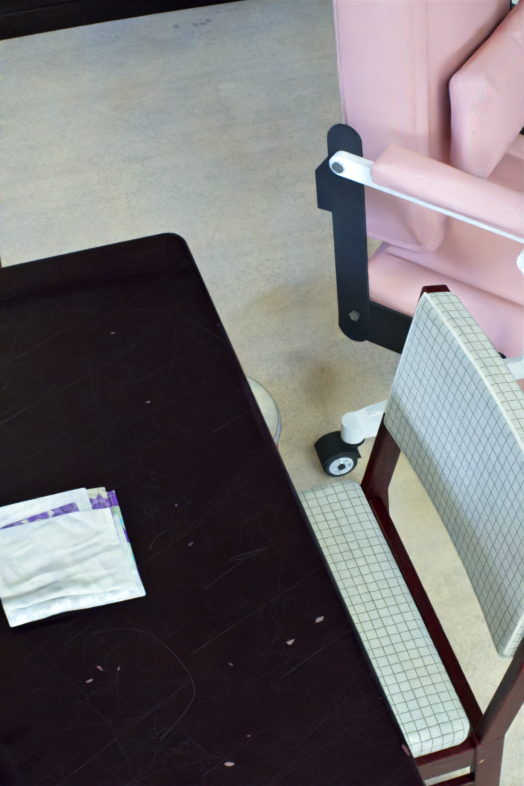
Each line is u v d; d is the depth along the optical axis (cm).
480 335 168.5
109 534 156.0
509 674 163.0
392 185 178.5
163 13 341.2
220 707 141.4
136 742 138.4
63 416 169.2
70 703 141.5
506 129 190.1
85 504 159.0
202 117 309.7
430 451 176.5
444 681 174.2
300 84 318.9
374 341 207.3
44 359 175.9
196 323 180.4
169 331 179.4
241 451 165.5
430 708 171.2
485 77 183.0
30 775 135.5
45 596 148.4
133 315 181.4
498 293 202.7
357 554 187.9
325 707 141.4
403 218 199.7
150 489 161.5
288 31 335.1
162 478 162.6
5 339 178.4
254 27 336.4
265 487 161.7
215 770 136.2
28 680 143.4
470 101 183.5
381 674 174.4
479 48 189.6
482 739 171.3
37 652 145.9
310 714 140.8
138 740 138.6
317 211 286.8
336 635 147.6
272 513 159.1
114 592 150.0
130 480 162.4
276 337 261.3
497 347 197.9
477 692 208.3
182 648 146.4
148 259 189.0
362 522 191.9
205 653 146.0
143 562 154.2
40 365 175.2
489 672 210.8
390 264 205.7
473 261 206.3
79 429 167.8
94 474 163.0
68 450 165.5
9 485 161.7
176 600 150.7
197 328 179.7
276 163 297.9
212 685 143.3
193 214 286.0
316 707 141.4
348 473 238.7
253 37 333.1
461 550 171.4
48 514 157.7
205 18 339.4
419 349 175.8
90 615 149.3
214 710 141.1
